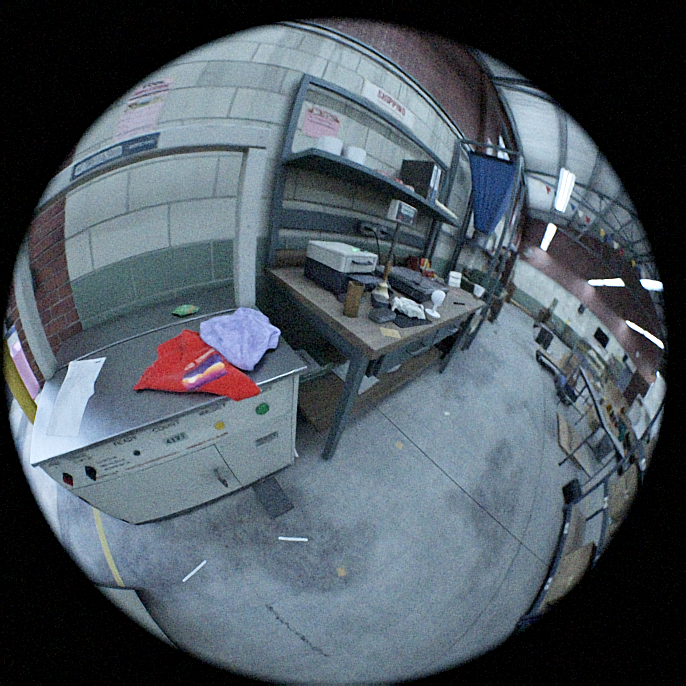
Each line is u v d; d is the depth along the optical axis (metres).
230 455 0.566
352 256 0.718
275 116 0.471
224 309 0.685
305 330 1.467
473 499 0.935
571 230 4.121
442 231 1.710
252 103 0.362
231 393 0.396
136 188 0.342
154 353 0.440
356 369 0.664
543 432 1.440
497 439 1.356
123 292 0.548
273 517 0.672
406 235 1.474
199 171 0.489
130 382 0.343
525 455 1.206
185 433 0.396
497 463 1.158
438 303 0.777
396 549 0.707
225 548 0.576
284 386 0.547
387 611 0.398
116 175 0.223
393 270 1.040
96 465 0.209
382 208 1.206
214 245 0.754
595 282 3.529
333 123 0.621
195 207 0.587
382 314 0.672
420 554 0.673
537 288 7.272
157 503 0.433
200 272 0.784
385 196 1.149
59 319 0.284
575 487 0.642
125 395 0.311
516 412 1.665
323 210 0.986
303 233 1.009
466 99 0.672
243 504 0.794
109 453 0.241
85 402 0.233
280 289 0.963
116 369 0.351
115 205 0.311
